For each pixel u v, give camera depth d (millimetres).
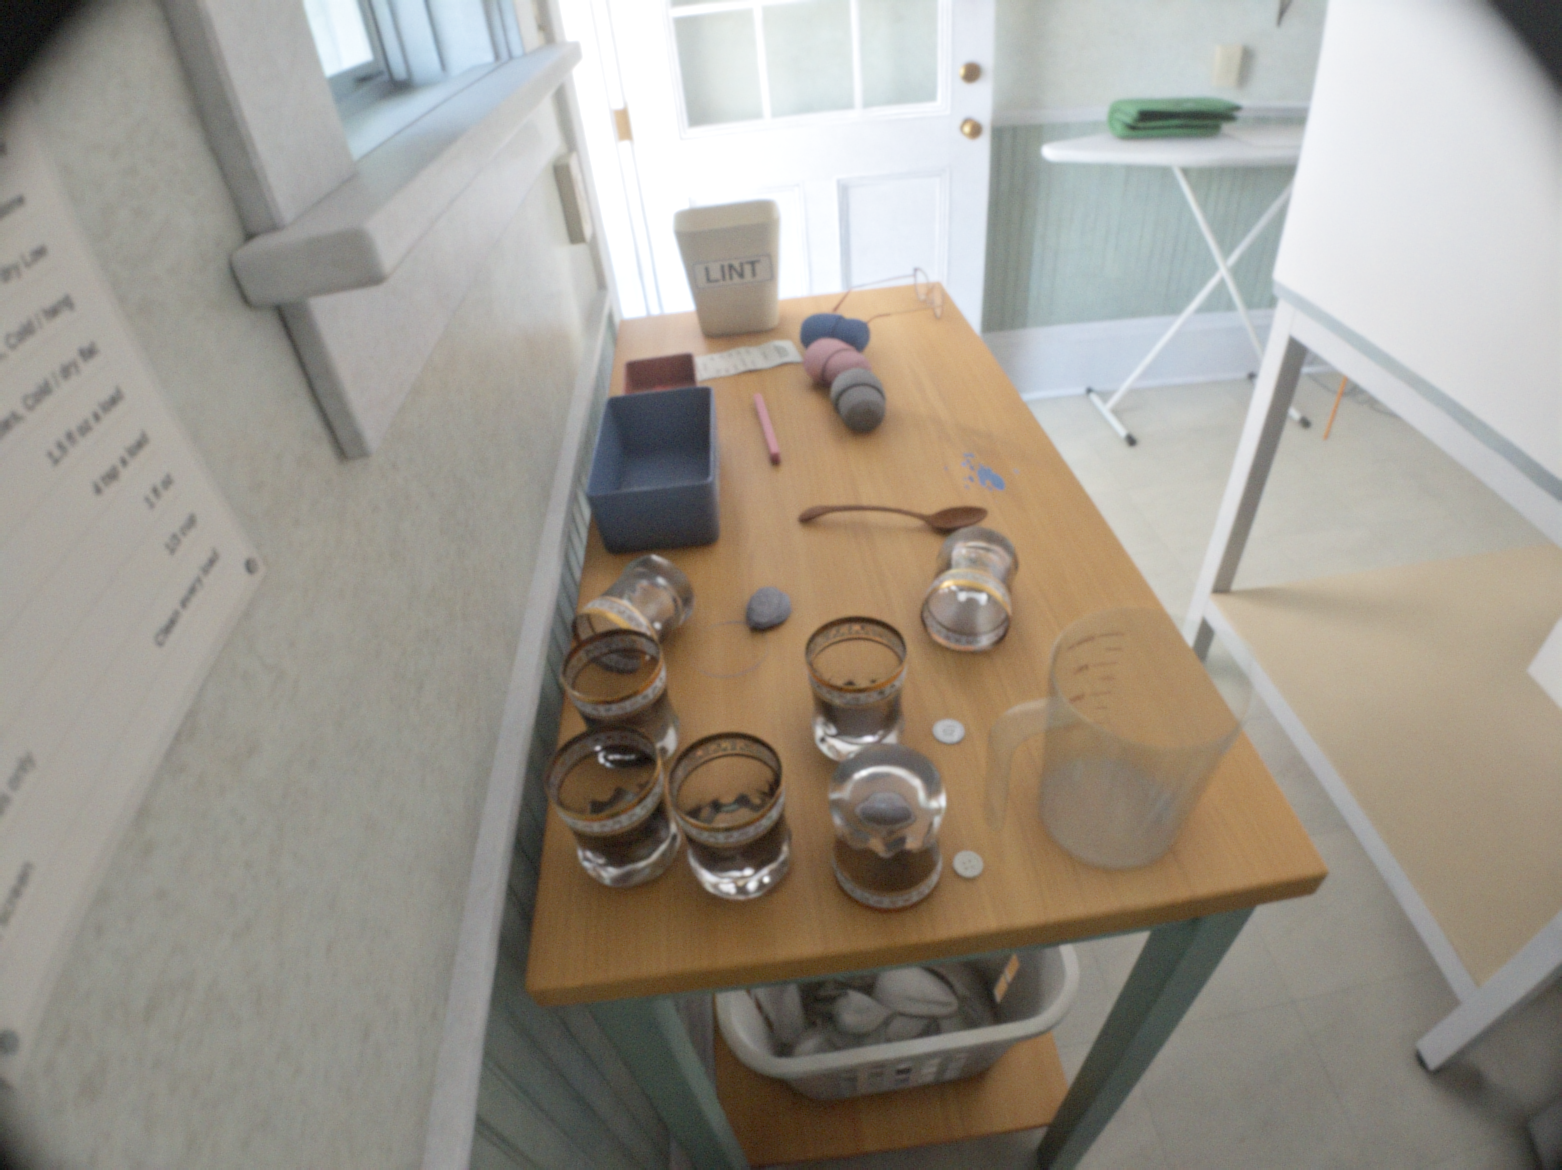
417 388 552
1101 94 2244
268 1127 293
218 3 301
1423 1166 1072
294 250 340
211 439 322
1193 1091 1214
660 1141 960
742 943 535
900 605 769
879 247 2387
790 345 1222
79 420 244
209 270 326
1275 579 2073
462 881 525
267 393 367
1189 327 2747
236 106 321
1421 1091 1155
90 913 228
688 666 732
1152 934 692
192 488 302
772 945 532
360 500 452
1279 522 2247
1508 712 1397
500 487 713
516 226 865
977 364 1126
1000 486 899
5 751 202
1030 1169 1161
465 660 583
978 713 663
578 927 553
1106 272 2611
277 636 357
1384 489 2325
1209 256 2594
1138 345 2781
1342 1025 1254
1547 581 1642
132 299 277
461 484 618
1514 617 1573
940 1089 1146
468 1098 435
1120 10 2091
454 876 513
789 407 1079
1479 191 863
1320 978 1318
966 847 573
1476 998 1058
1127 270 2611
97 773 237
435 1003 458
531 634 718
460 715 560
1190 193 2207
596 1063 747
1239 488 1545
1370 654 1540
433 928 472
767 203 1238
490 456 696
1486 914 1126
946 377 1105
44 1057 198
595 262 1336
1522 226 813
